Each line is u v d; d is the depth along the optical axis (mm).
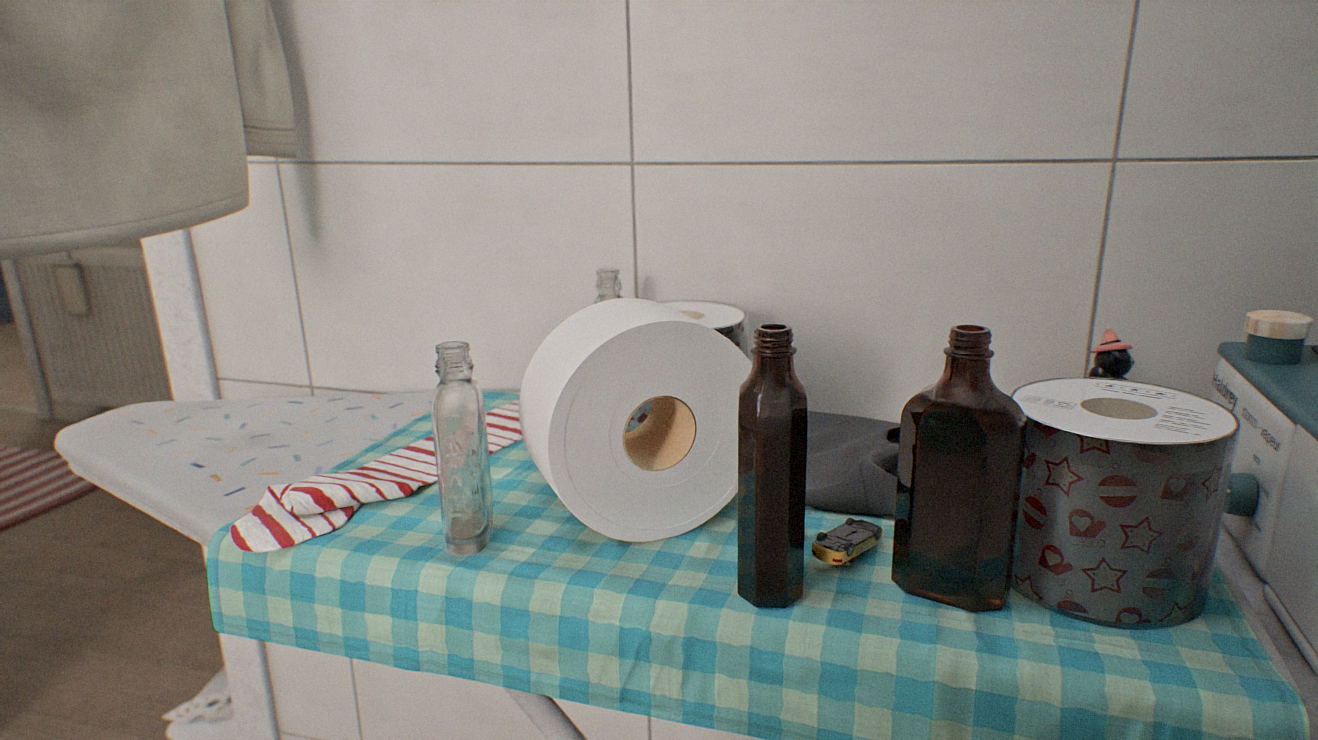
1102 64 678
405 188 900
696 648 488
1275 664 444
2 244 642
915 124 731
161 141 751
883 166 748
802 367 823
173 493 669
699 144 792
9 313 5151
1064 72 687
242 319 1018
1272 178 666
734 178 791
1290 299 685
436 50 846
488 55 831
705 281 828
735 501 628
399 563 552
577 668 515
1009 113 707
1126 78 677
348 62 879
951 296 762
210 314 1030
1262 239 679
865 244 772
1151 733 420
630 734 1016
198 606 2175
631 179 822
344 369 993
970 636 463
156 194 749
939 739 452
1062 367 750
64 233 685
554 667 520
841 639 467
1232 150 669
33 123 673
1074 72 685
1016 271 740
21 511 2707
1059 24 679
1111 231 709
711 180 798
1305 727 403
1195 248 694
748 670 480
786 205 783
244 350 1030
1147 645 457
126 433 796
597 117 815
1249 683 423
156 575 2327
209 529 624
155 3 742
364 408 847
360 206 924
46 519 2667
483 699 1072
